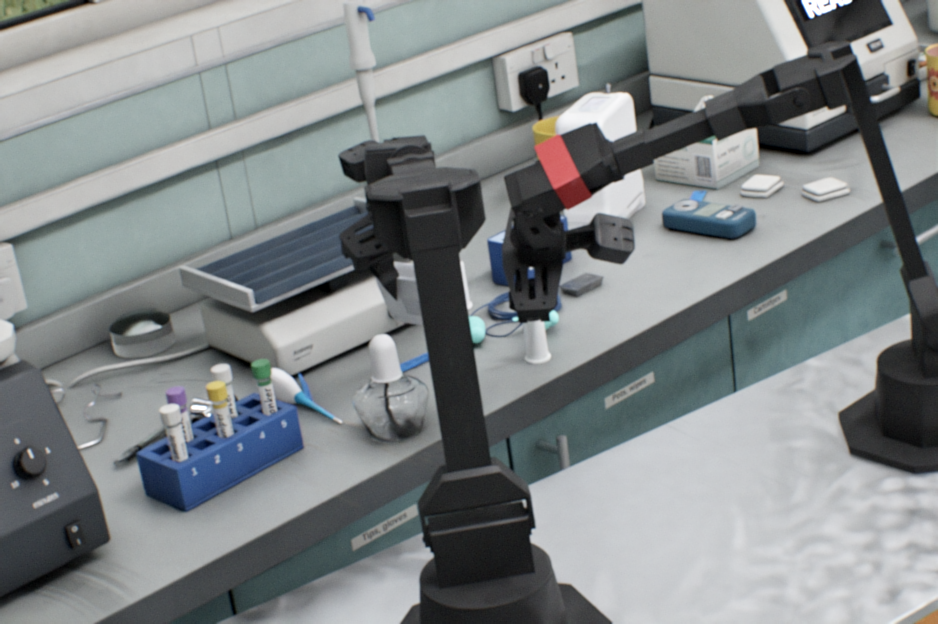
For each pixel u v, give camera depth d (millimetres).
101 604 1690
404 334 2202
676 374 2236
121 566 1754
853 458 1896
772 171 2579
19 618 1684
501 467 1586
